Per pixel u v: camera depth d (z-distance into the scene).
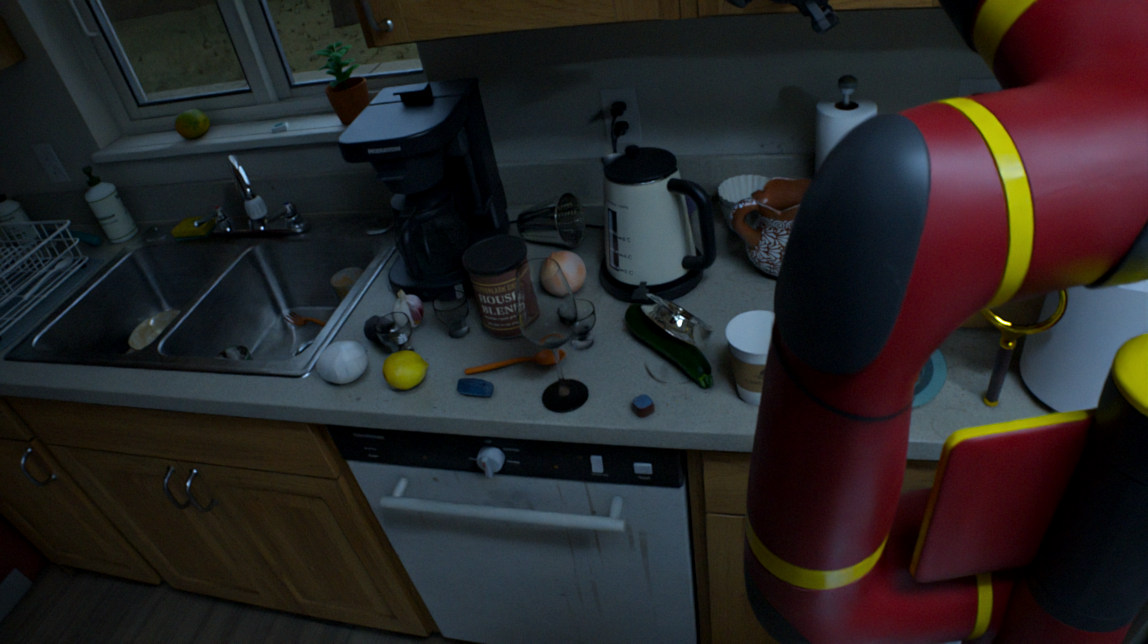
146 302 1.765
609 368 1.135
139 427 1.383
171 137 1.714
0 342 1.484
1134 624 1.145
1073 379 0.866
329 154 1.613
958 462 0.437
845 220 0.319
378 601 1.640
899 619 0.563
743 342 1.037
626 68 1.347
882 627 0.565
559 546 1.319
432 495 1.301
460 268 1.334
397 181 1.214
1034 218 0.295
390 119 1.212
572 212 1.521
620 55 1.333
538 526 1.291
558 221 1.457
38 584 2.109
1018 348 1.030
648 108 1.390
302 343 1.620
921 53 1.206
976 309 0.322
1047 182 0.293
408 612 1.631
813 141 1.358
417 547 1.436
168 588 2.038
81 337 1.584
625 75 1.357
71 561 1.976
